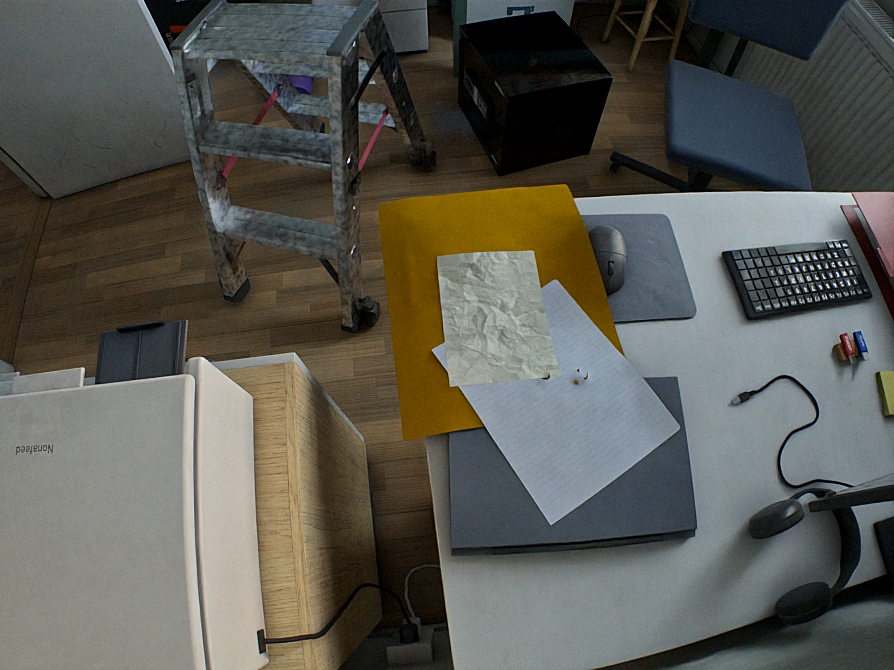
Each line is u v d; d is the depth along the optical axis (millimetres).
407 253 760
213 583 451
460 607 577
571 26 2050
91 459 452
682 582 581
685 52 2009
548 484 610
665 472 613
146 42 1226
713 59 1912
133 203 1678
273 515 618
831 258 750
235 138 1085
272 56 885
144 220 1645
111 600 399
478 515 597
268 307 1506
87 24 1111
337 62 866
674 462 618
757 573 579
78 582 403
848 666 399
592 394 651
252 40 904
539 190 815
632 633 559
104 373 618
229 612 469
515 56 1426
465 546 583
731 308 729
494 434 634
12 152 1422
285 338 1468
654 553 597
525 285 737
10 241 1637
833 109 1223
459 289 726
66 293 1537
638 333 713
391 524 1272
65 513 429
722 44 1814
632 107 1840
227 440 558
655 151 1750
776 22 1075
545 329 708
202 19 923
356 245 1262
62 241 1624
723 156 1138
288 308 1505
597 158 1729
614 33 2040
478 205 796
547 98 1406
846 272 740
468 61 1558
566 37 1473
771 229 788
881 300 738
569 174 1697
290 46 889
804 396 673
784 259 746
